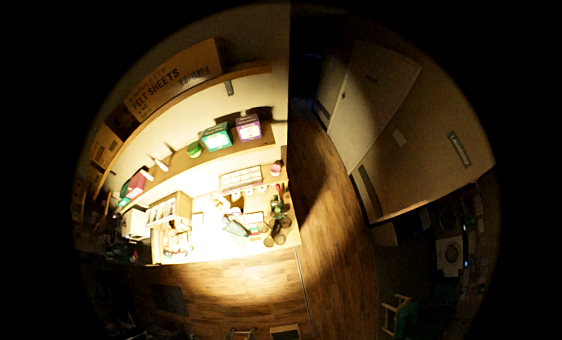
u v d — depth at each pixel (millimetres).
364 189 1661
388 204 1233
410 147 689
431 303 1192
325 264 1640
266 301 1503
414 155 679
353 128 1430
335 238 1729
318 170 1989
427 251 1641
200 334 1248
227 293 1508
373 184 1435
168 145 413
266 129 490
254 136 458
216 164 727
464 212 607
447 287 838
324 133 2233
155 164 461
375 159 1256
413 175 770
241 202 1014
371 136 1166
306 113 2416
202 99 290
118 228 565
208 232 947
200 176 773
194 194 973
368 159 1386
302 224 1771
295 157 2045
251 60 194
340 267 1629
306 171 1978
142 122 130
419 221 1256
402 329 792
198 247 913
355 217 1807
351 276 1593
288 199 1025
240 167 838
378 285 1539
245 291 1530
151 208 784
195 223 941
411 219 1426
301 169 1985
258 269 1613
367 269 1613
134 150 274
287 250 1683
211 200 1016
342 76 981
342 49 526
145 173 369
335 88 1297
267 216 989
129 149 240
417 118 447
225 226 950
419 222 1258
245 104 396
